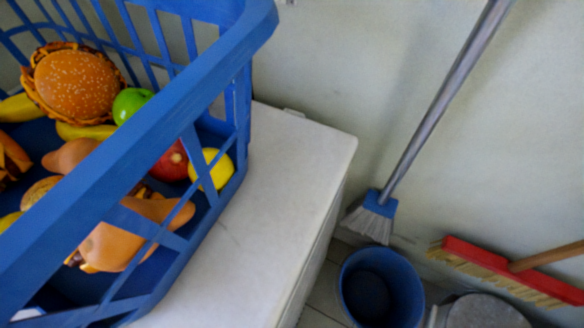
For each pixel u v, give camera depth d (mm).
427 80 397
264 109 479
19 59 448
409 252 938
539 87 334
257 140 439
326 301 1046
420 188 615
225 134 422
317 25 409
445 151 490
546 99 341
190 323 295
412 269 863
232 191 364
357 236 1043
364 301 1038
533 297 631
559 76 314
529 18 285
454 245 634
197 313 300
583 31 273
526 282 590
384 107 475
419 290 839
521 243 602
